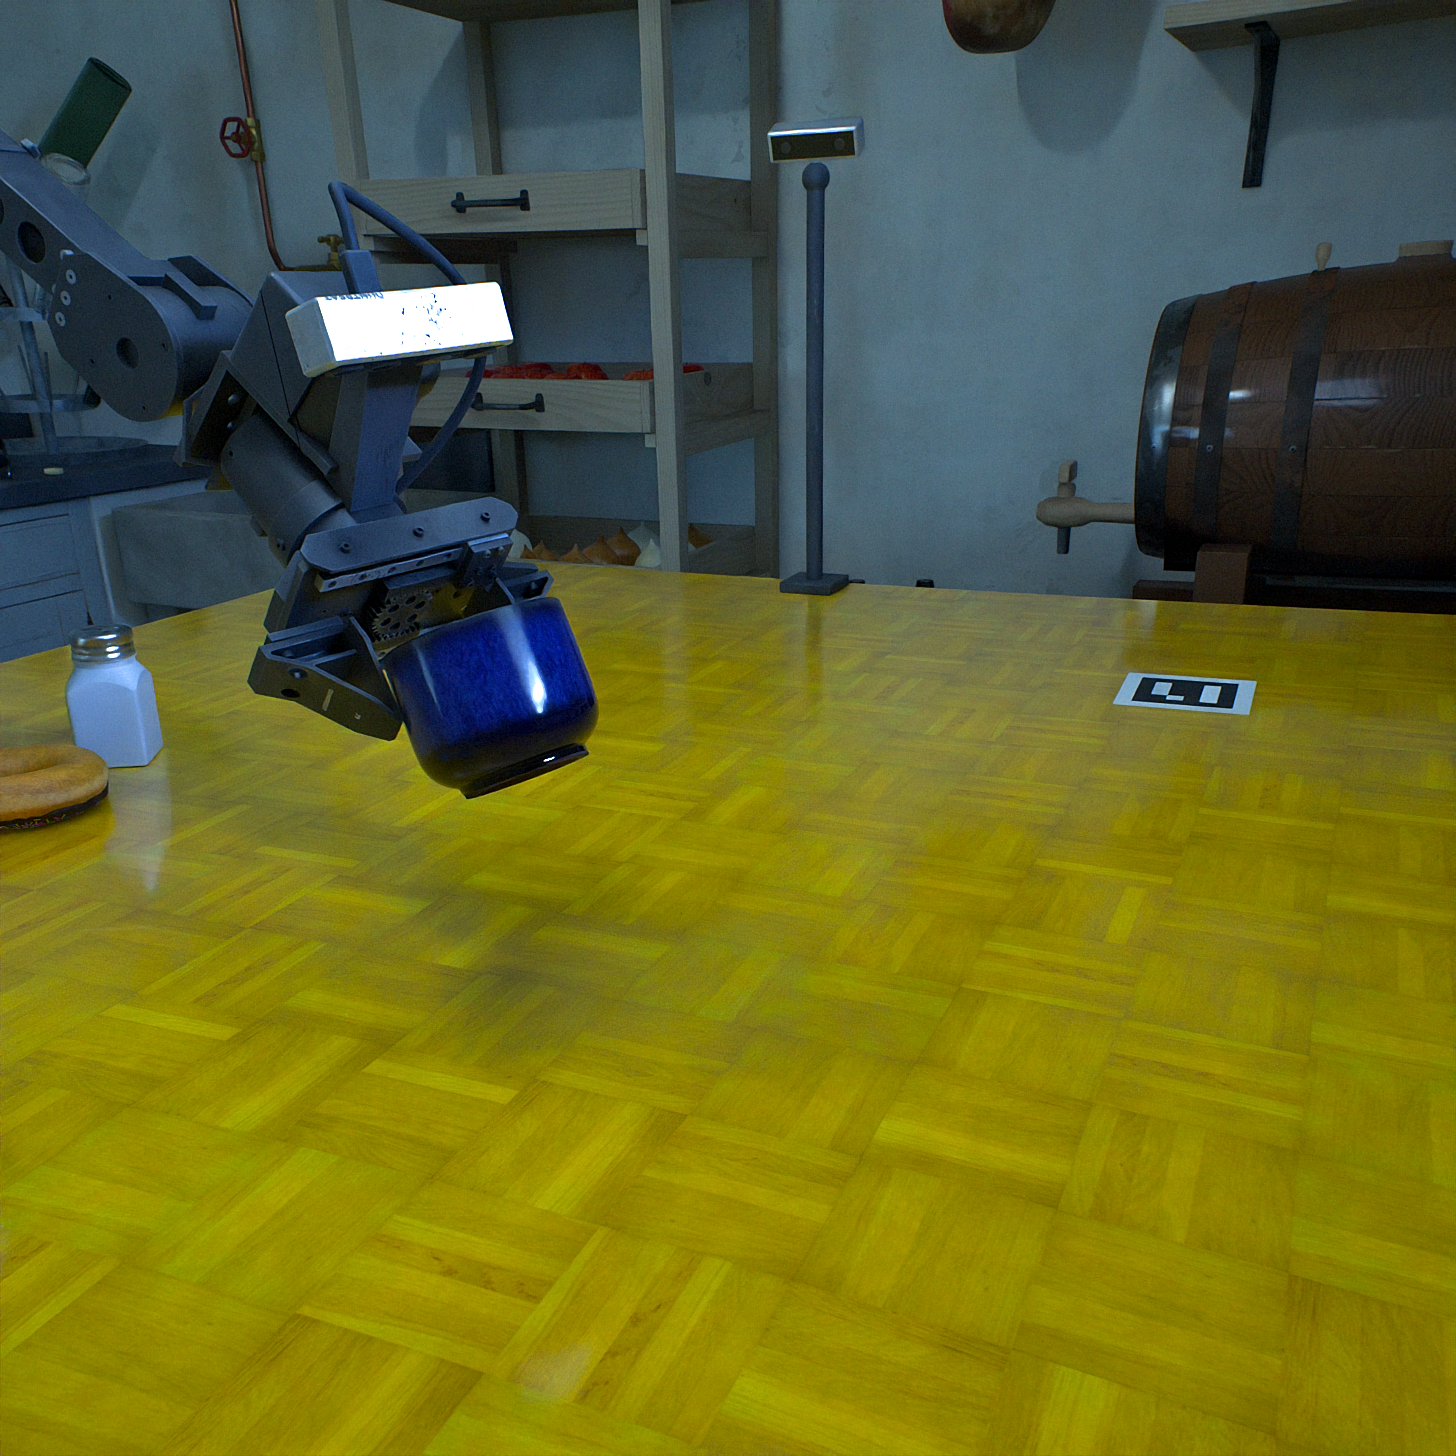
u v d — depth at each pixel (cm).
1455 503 175.9
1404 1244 51.0
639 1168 55.3
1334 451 178.2
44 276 70.4
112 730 102.0
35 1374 47.1
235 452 66.5
